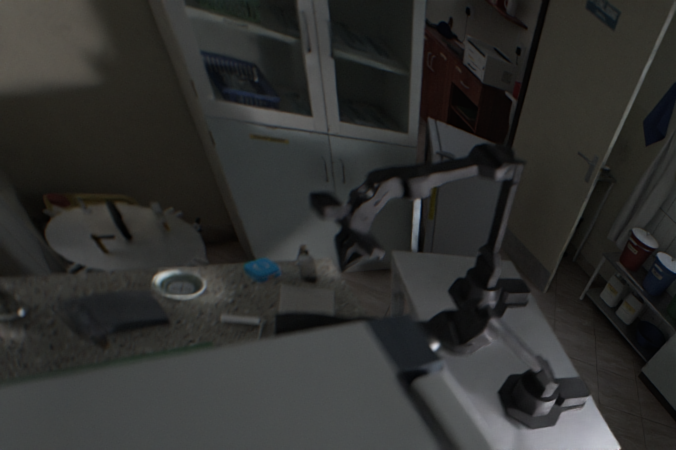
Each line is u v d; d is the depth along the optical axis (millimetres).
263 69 1419
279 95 1447
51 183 1319
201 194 1637
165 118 1373
